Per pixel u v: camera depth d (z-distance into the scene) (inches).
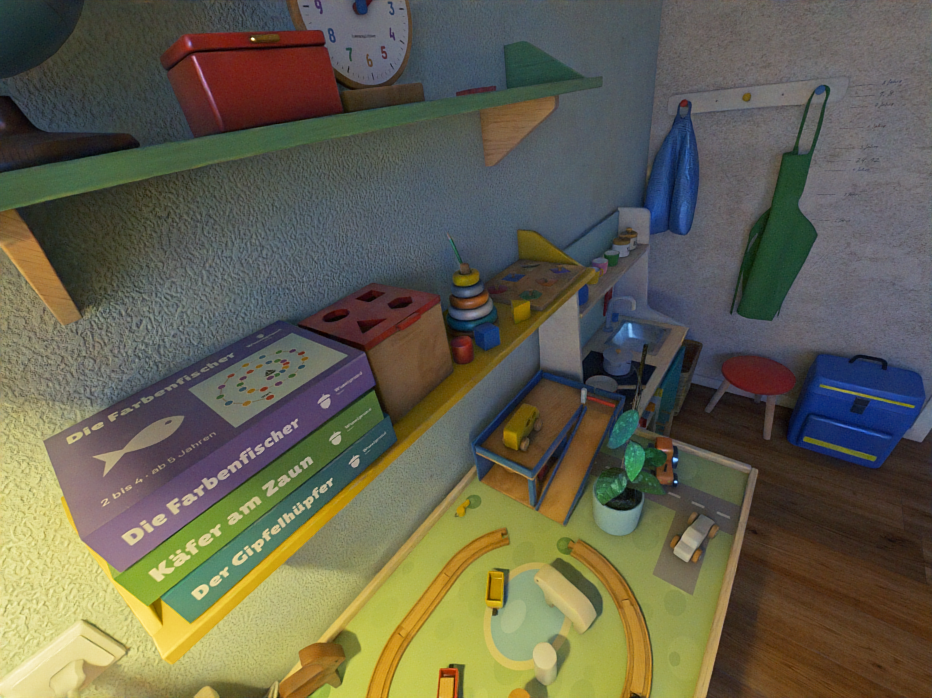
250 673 26.89
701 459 40.38
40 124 13.44
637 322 63.38
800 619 44.15
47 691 17.30
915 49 42.49
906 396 51.20
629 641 27.91
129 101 15.11
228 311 20.04
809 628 43.31
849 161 50.48
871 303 56.47
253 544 15.53
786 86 50.09
